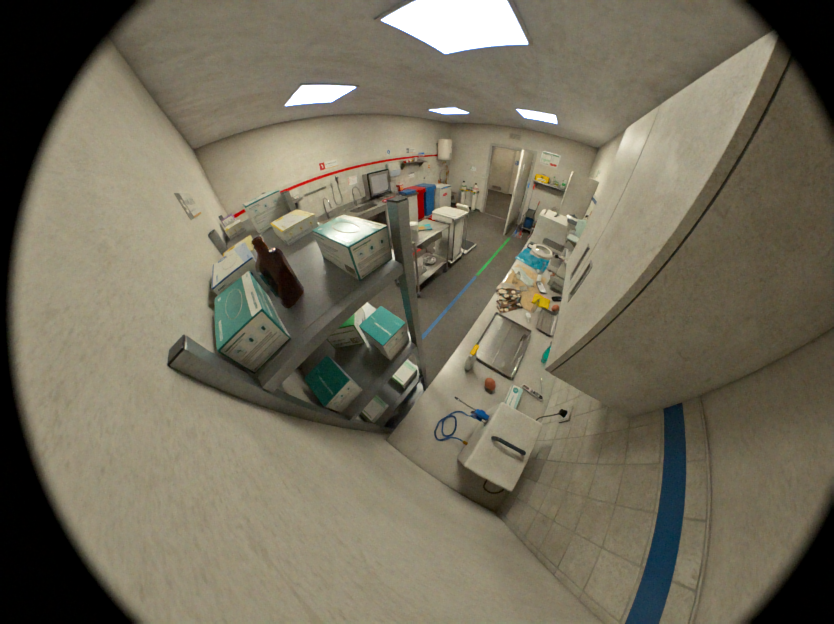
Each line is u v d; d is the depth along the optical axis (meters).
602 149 1.715
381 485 0.288
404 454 0.712
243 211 1.355
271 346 0.224
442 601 0.060
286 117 1.016
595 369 0.292
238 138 0.819
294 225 0.459
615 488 0.199
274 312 0.264
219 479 0.053
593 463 0.315
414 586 0.072
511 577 0.121
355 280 0.352
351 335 0.620
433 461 0.697
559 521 0.257
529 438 0.551
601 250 0.324
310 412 0.310
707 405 0.109
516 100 1.164
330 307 0.304
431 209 4.272
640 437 0.226
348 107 1.371
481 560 0.158
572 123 1.345
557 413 0.656
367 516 0.161
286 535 0.059
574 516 0.233
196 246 0.235
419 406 0.874
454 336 2.202
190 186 0.287
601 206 0.403
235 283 0.228
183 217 0.193
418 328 0.621
